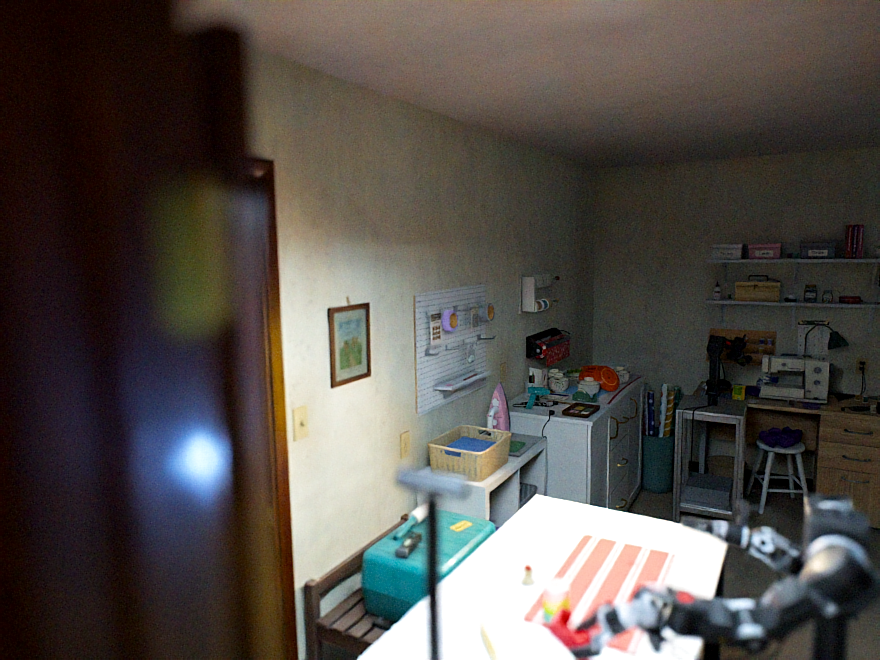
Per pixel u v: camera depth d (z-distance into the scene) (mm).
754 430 4501
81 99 320
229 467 635
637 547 2040
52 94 312
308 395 2170
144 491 355
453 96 2536
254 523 634
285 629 2118
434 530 1000
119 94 331
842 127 3374
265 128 1937
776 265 4463
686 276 4781
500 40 1857
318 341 2202
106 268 331
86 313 332
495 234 3440
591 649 1314
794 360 4109
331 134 2208
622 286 5038
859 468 3840
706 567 1914
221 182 592
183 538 393
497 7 1601
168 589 372
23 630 317
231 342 611
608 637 1330
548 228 4162
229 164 585
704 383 4678
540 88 2431
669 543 2071
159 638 368
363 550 2416
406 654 1527
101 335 335
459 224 3071
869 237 4166
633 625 1312
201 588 407
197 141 602
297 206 2076
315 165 2143
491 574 1894
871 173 4119
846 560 1149
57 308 319
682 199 4731
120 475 345
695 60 2094
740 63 2138
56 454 322
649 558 1967
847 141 3852
